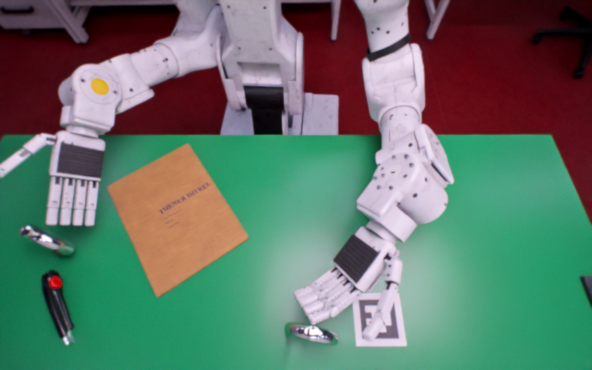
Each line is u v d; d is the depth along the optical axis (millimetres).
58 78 1971
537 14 2147
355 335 544
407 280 585
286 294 578
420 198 438
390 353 530
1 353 544
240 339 546
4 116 1838
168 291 586
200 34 722
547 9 2169
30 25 2025
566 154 1629
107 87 566
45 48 2104
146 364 531
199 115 1806
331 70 1947
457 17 2152
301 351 535
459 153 710
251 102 881
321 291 480
